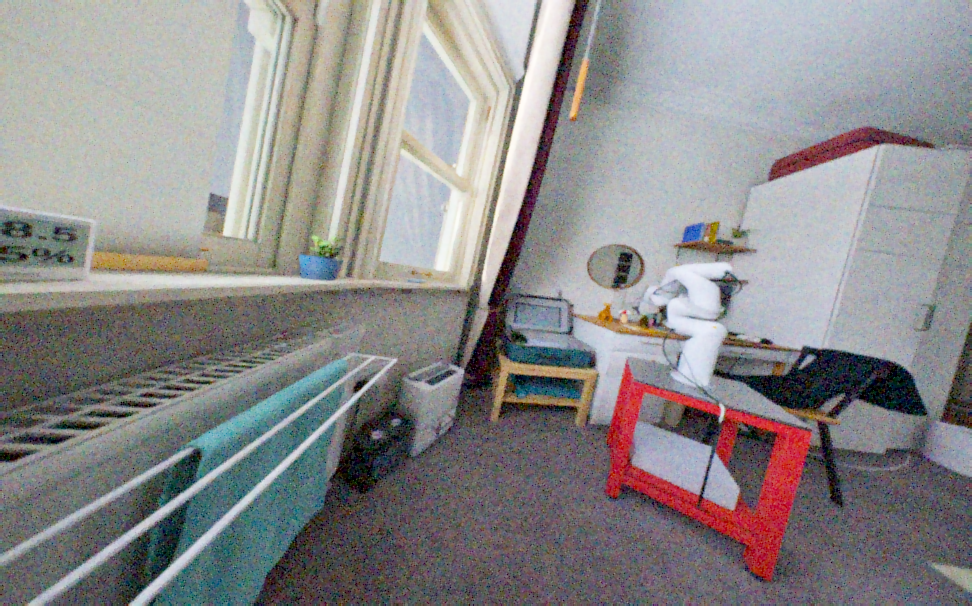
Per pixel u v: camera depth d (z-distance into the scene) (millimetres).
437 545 564
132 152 259
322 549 528
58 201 222
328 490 666
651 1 1081
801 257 1354
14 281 166
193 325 334
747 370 1493
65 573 182
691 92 1510
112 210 254
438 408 872
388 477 731
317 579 478
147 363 294
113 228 258
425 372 940
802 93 1431
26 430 177
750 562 588
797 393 962
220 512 246
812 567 622
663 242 1691
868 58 1201
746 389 771
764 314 1468
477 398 1281
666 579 554
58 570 178
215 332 365
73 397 219
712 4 1065
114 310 248
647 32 1209
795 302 1338
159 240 296
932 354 1258
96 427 213
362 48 551
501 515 656
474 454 871
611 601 501
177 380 265
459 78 1186
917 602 571
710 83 1441
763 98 1496
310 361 417
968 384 2515
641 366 884
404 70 689
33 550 167
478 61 1038
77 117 222
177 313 313
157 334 298
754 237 1617
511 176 793
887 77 1280
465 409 1160
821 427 890
